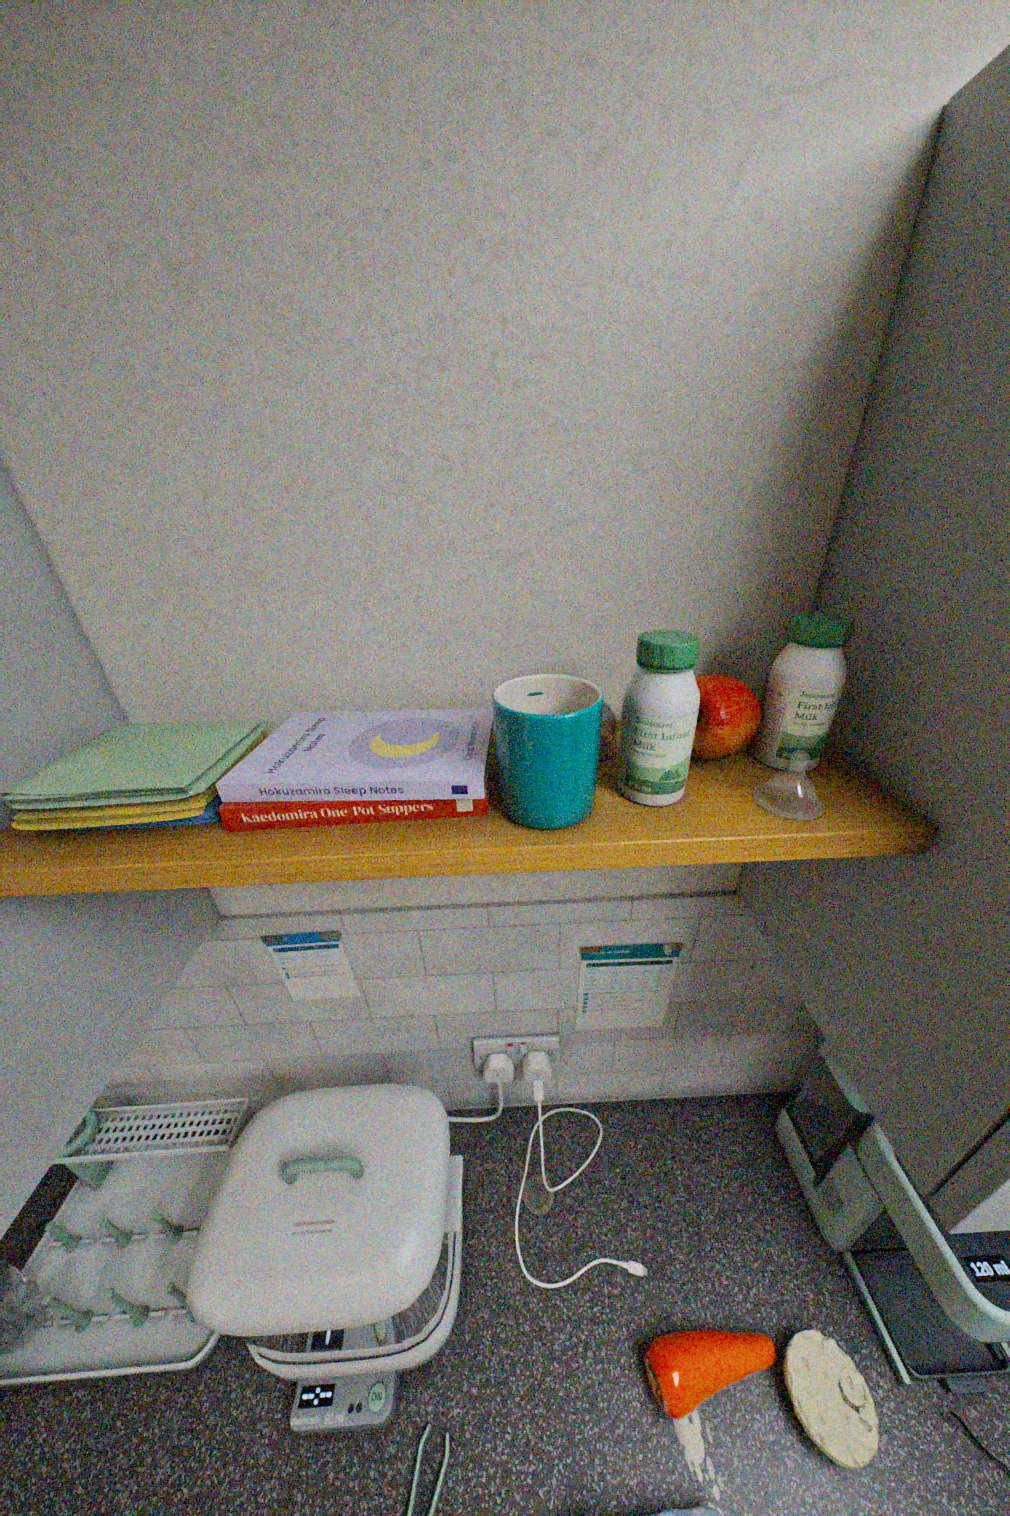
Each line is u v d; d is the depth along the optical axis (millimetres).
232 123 288
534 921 624
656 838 317
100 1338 624
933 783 322
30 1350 617
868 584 372
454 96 286
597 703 296
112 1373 589
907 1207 531
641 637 313
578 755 300
